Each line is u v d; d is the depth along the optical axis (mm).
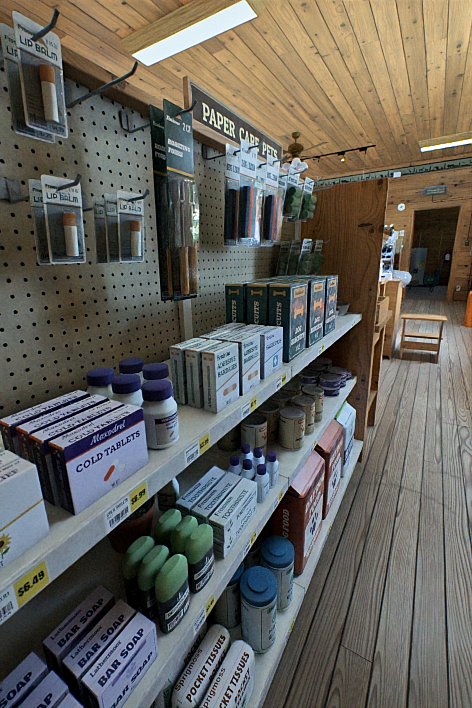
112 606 504
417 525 1282
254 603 726
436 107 4663
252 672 678
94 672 410
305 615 970
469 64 3643
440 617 959
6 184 505
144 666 453
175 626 511
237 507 648
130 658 427
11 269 527
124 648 434
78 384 654
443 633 919
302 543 917
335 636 916
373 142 5997
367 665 851
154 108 604
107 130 643
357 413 1620
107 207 542
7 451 311
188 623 519
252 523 710
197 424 508
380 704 778
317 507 1014
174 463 429
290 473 874
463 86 4110
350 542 1212
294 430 953
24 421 370
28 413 384
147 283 779
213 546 632
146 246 763
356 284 1477
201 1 2612
